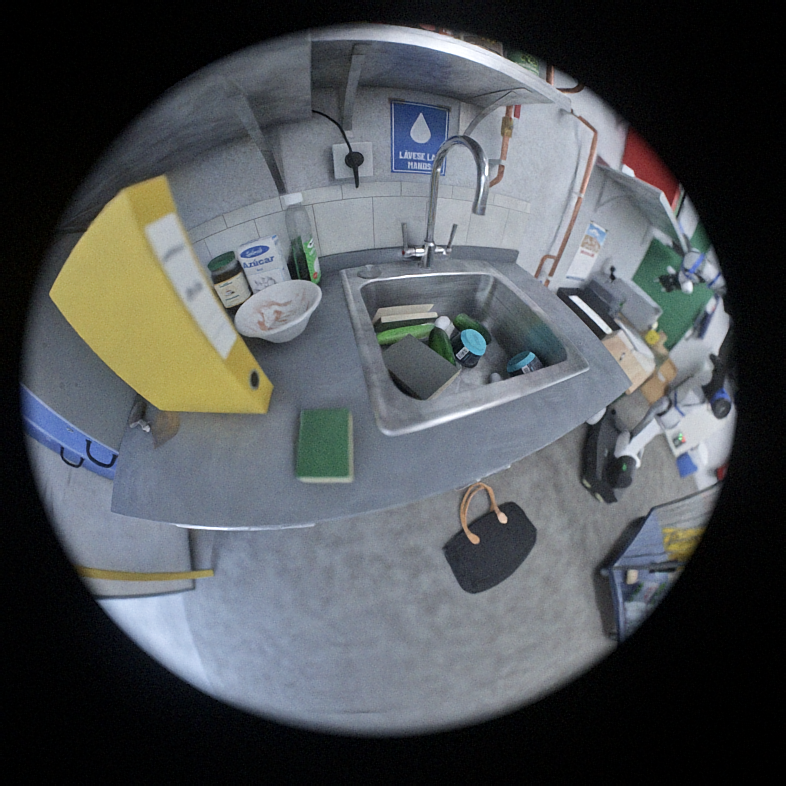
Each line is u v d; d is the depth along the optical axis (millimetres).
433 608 632
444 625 563
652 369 511
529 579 640
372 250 527
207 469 239
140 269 91
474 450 258
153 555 451
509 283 520
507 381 318
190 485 221
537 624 446
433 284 554
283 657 411
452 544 811
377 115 239
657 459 809
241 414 295
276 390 321
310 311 336
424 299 588
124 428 287
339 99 191
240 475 239
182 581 521
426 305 549
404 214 463
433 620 589
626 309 735
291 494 229
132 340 147
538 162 323
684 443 613
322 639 521
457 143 224
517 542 751
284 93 95
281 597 652
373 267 541
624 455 684
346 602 666
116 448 246
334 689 299
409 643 512
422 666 409
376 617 616
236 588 638
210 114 76
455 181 399
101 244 55
